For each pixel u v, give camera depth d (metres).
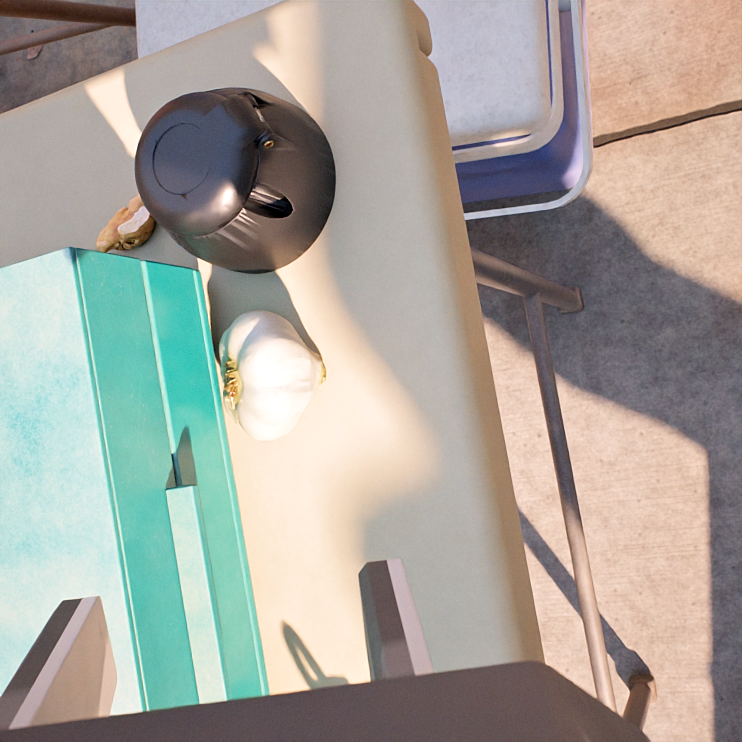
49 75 1.326
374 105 0.340
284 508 0.359
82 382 0.286
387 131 0.338
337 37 0.345
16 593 0.299
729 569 0.961
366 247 0.342
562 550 1.033
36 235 0.408
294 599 0.358
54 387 0.291
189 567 0.306
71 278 0.287
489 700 0.106
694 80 0.966
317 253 0.351
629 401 1.000
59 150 0.402
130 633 0.281
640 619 0.999
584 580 0.798
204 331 0.352
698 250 0.968
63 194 0.401
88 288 0.292
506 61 0.714
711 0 0.958
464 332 0.334
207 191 0.308
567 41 0.848
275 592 0.361
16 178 0.412
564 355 1.028
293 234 0.335
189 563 0.306
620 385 1.003
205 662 0.304
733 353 0.955
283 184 0.320
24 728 0.109
